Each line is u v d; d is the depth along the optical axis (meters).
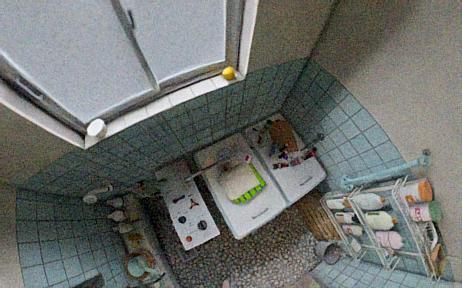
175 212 0.785
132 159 0.700
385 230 0.526
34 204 0.381
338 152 0.796
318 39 0.592
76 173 0.522
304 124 0.998
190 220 0.768
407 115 0.357
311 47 0.630
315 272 1.022
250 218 0.820
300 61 0.699
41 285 0.216
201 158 0.994
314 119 0.888
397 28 0.262
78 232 0.561
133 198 1.060
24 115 0.217
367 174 0.633
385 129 0.471
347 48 0.485
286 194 0.885
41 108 0.284
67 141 0.375
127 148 0.604
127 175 0.814
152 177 1.051
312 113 0.881
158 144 0.724
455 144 0.193
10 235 0.210
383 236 0.508
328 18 0.480
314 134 0.943
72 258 0.433
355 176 0.720
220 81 0.607
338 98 0.655
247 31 0.440
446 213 0.224
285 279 1.064
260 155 1.008
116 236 0.844
